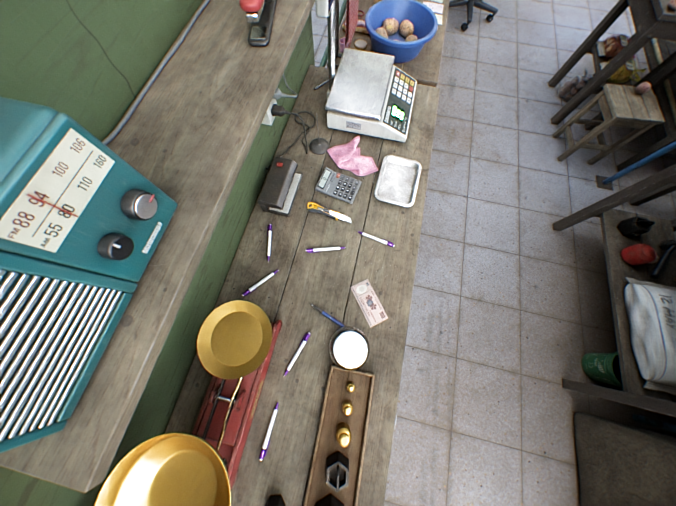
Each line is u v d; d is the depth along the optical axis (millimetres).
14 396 185
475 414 1407
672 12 1369
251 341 571
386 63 956
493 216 1829
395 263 810
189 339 671
